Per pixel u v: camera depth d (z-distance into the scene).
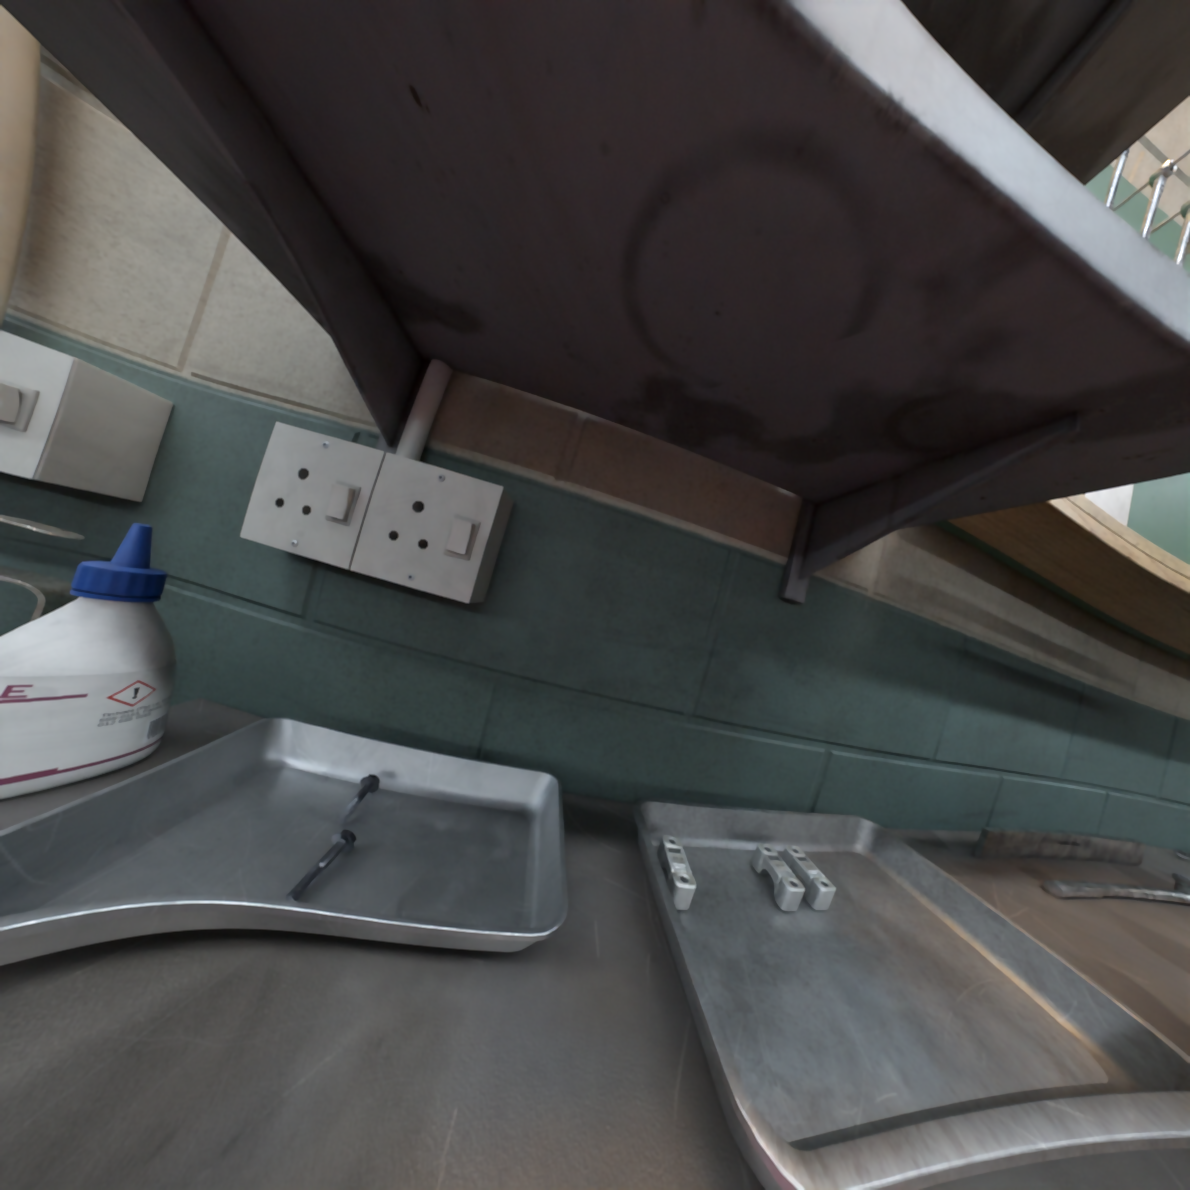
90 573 0.142
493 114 0.094
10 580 0.173
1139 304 0.098
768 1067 0.117
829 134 0.081
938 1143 0.091
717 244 0.123
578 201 0.118
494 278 0.166
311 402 0.256
